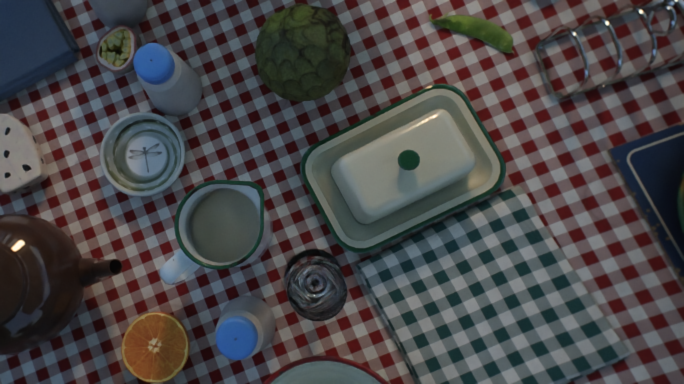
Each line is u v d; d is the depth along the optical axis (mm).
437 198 650
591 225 636
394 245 648
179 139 664
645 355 619
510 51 659
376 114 653
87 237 687
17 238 594
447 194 649
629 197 635
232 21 697
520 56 661
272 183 673
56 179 698
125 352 637
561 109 651
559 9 662
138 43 673
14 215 630
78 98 706
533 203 643
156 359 633
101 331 674
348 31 682
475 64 664
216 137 685
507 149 652
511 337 628
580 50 594
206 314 665
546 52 658
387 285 643
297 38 585
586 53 654
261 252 628
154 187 670
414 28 675
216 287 667
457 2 674
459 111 648
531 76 657
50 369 676
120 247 682
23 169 677
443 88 650
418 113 662
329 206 649
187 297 669
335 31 597
